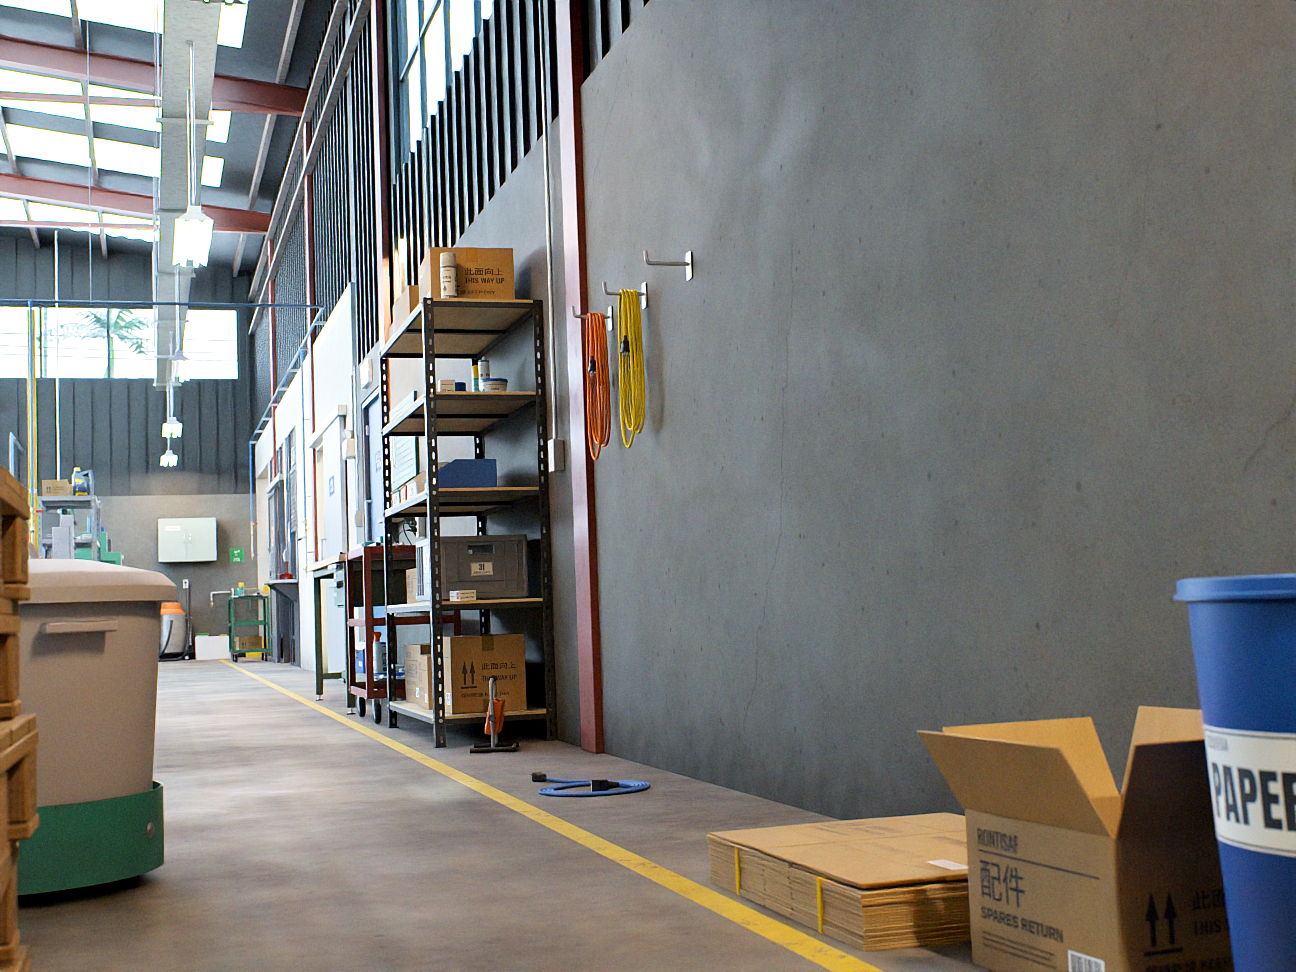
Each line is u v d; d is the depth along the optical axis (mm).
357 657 9960
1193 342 2458
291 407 17931
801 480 3943
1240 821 1656
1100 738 2715
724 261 4445
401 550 7809
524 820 3955
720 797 4273
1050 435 2852
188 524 23416
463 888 3009
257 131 17515
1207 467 2430
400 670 9375
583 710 5851
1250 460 2335
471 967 2334
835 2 3709
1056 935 2047
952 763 2196
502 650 6412
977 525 3108
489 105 7599
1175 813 1957
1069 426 2792
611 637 5592
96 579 3056
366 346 11850
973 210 3105
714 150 4510
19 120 17817
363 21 11642
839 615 3737
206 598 23695
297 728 7638
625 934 2528
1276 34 2268
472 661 6372
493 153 7559
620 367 5153
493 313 6676
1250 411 2333
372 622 7740
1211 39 2406
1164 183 2522
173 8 8940
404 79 10527
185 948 2550
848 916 2396
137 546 23472
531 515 6737
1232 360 2370
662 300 4985
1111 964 1941
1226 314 2382
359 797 4601
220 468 23945
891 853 2626
